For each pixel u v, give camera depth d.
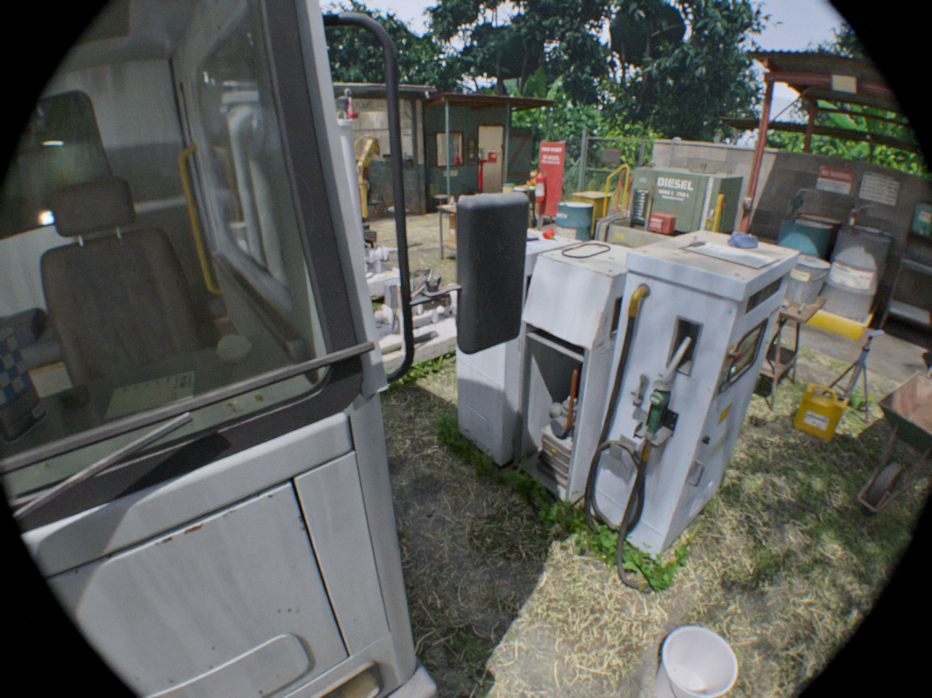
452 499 2.428
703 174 5.407
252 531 0.597
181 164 1.456
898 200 4.291
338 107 8.313
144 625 0.526
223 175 9.930
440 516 2.319
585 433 2.129
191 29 1.095
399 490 2.490
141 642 0.529
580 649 1.659
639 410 1.834
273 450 0.576
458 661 1.628
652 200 5.895
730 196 5.436
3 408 0.546
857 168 4.585
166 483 0.500
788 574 1.887
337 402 0.630
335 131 0.578
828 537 2.050
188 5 0.943
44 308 1.572
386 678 0.973
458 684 1.545
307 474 0.626
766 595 1.799
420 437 2.917
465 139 11.088
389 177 11.156
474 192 11.447
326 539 0.693
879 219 4.543
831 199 4.941
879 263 3.928
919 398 2.459
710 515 2.268
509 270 0.872
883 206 4.462
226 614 0.613
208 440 0.527
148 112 1.596
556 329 2.024
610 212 10.232
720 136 7.767
